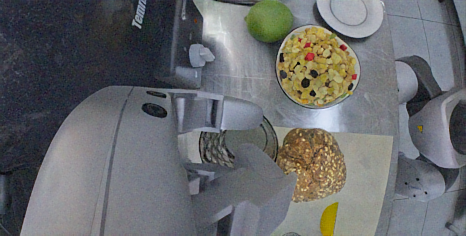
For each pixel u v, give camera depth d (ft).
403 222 2.701
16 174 0.832
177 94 0.318
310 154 0.734
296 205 0.853
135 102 0.172
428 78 0.808
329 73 0.616
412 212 2.676
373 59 0.812
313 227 0.831
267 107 0.900
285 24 0.741
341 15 0.830
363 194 0.794
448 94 0.683
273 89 0.898
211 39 0.964
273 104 0.895
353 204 0.801
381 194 0.775
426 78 0.809
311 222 0.834
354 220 0.794
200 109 0.356
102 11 0.333
